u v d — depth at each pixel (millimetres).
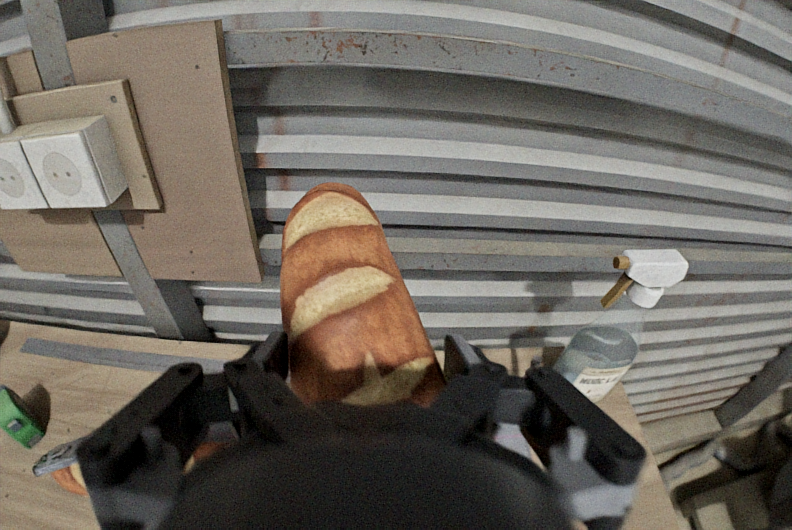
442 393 98
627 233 548
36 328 474
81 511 296
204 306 645
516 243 508
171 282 519
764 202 513
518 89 413
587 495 72
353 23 347
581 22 365
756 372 996
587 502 72
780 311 755
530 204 526
